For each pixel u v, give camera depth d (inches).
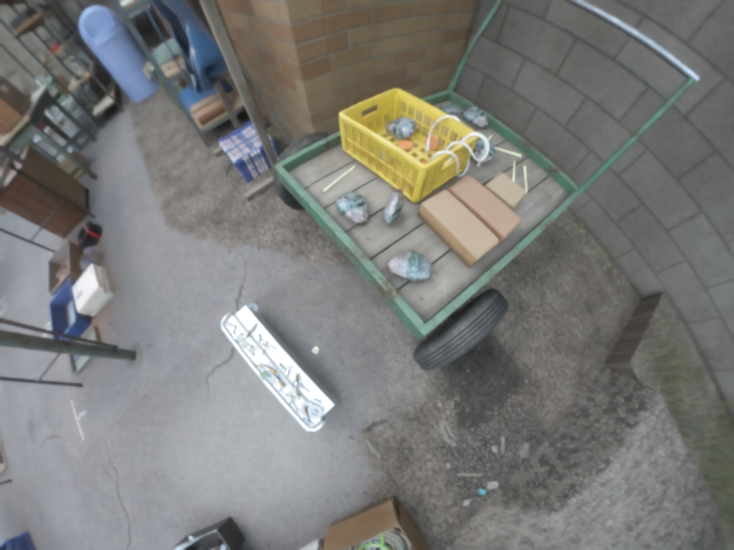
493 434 35.66
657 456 21.73
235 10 24.52
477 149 30.18
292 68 28.27
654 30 12.07
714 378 28.61
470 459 35.06
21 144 30.20
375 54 30.87
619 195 33.71
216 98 48.20
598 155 32.63
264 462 35.41
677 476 19.93
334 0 19.86
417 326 24.12
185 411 37.45
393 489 34.10
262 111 52.55
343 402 37.79
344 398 37.98
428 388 37.99
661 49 11.25
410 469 35.04
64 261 46.70
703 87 11.83
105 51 43.45
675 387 29.76
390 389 38.10
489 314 24.71
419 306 26.24
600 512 21.65
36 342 20.05
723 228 18.98
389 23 26.29
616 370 34.89
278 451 35.89
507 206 27.13
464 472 34.25
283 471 35.06
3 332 15.56
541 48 26.57
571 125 33.19
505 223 25.90
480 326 24.63
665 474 20.96
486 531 29.25
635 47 15.60
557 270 42.55
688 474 19.70
